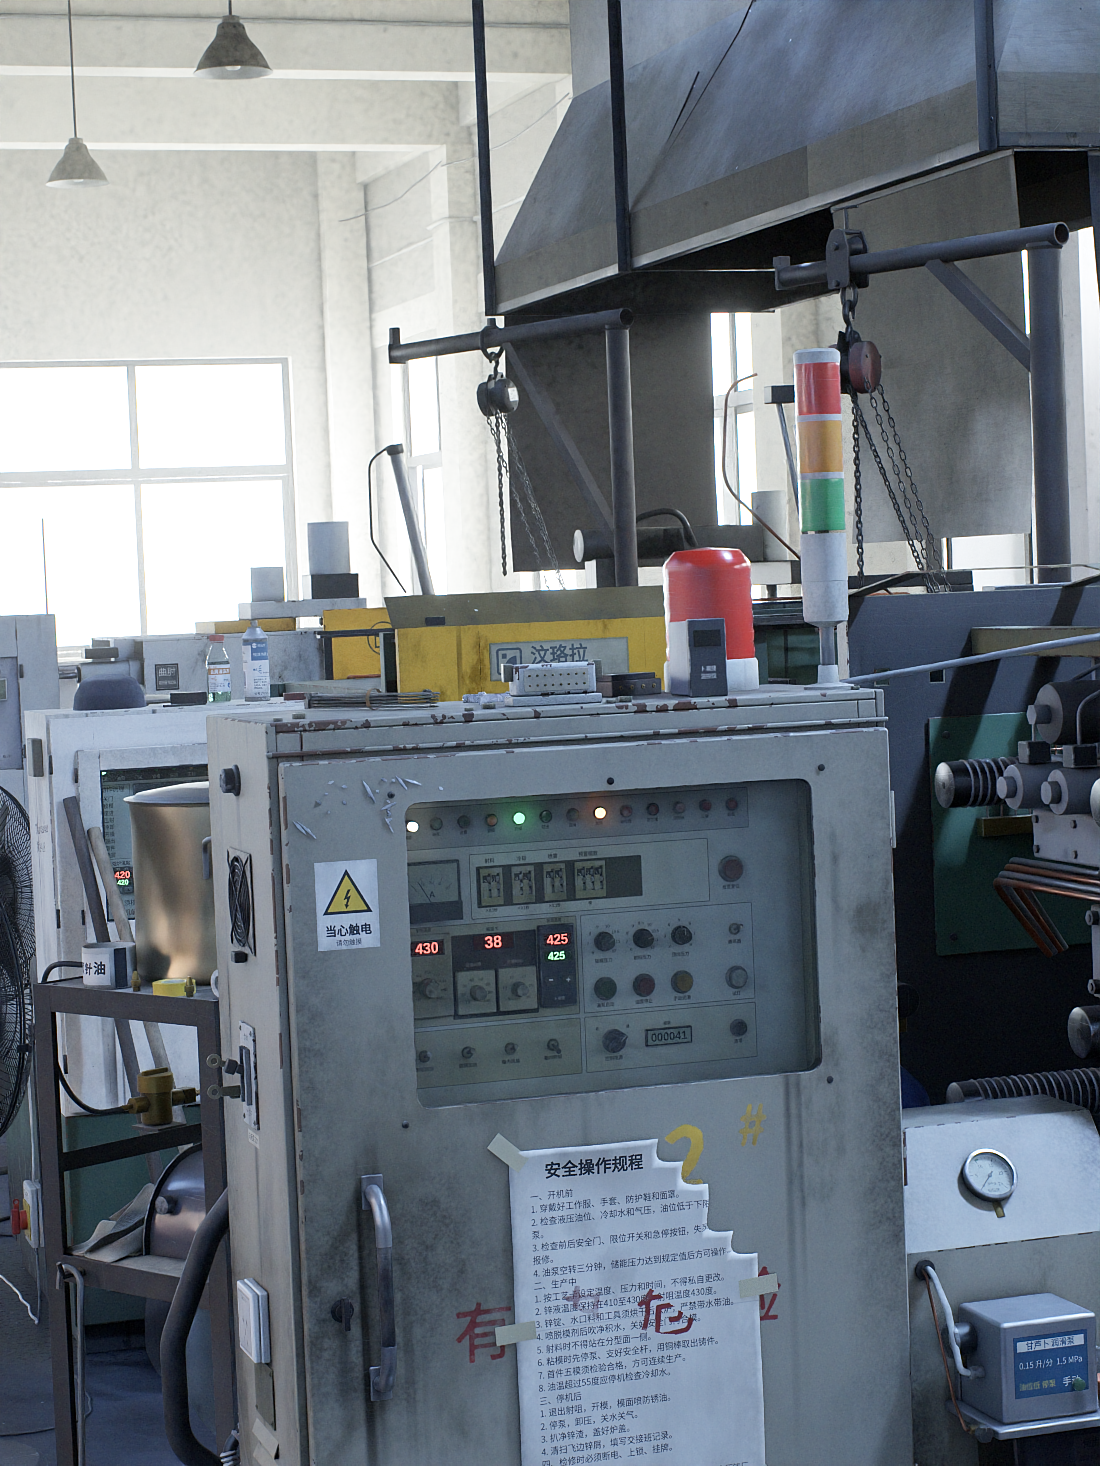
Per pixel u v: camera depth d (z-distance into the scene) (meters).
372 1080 3.442
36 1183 7.396
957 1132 3.822
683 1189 3.561
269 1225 3.537
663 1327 3.564
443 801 3.458
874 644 4.854
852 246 8.328
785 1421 3.619
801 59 10.115
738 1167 3.588
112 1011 4.362
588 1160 3.522
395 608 7.399
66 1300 4.529
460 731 3.486
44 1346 7.389
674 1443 3.573
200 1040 4.235
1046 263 7.724
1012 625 4.931
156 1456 6.401
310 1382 3.433
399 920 3.446
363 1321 3.448
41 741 7.235
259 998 3.521
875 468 9.537
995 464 8.707
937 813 4.891
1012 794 4.409
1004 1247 3.735
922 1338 3.703
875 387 8.332
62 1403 4.500
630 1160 3.537
